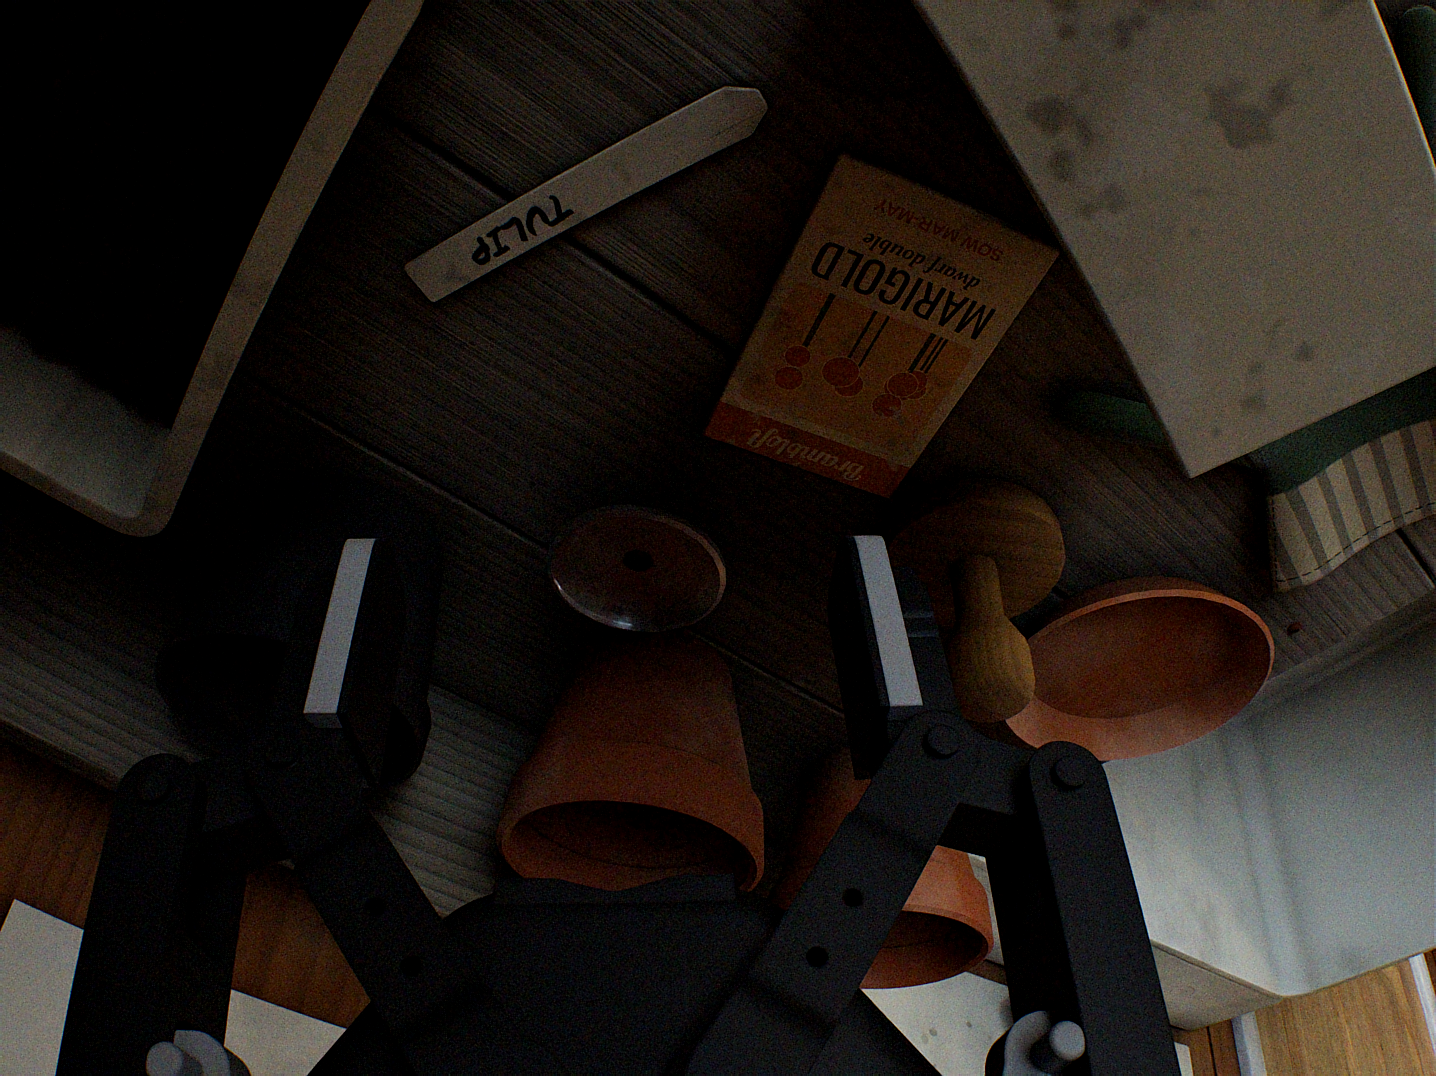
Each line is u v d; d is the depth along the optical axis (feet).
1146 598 1.281
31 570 1.209
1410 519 1.137
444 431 1.175
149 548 1.351
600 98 0.866
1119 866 0.413
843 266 0.966
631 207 0.947
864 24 0.800
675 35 0.819
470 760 1.541
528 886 0.400
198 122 0.750
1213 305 0.522
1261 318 0.521
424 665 1.175
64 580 1.236
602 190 0.923
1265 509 1.139
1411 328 0.504
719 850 1.399
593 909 0.392
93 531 1.301
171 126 0.719
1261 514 1.181
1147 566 1.264
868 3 0.786
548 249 0.987
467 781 1.516
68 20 0.692
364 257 1.002
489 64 0.845
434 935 0.359
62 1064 0.319
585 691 1.322
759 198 0.932
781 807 1.779
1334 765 2.946
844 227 0.934
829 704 1.545
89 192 0.786
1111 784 2.565
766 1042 0.333
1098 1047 0.357
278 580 1.068
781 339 1.035
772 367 1.062
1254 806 3.101
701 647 1.411
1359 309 0.504
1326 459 1.075
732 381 1.080
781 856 1.873
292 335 1.080
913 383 1.064
